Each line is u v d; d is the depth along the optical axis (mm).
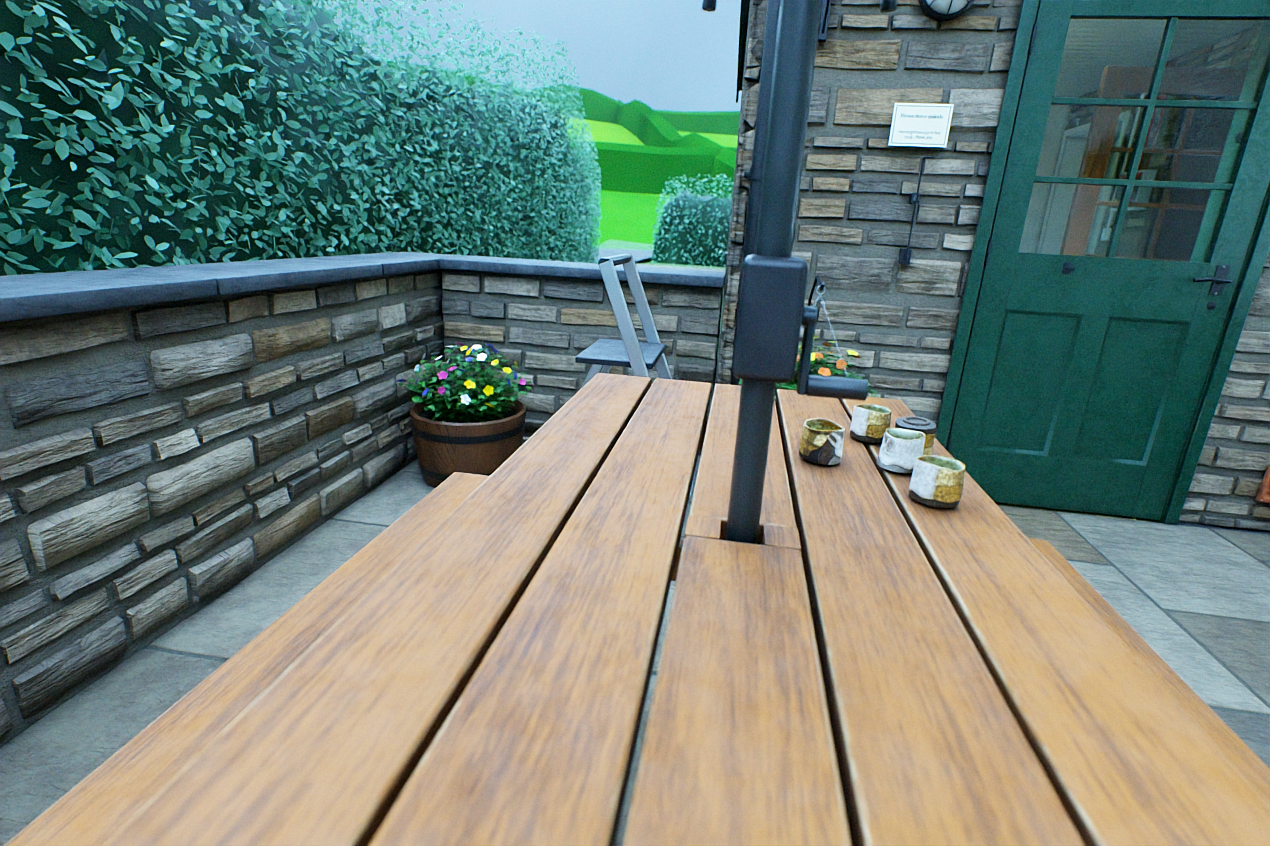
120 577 1499
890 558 706
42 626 1330
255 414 1867
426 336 2845
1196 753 453
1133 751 452
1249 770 826
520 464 919
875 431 1080
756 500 723
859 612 601
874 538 751
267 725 433
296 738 424
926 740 452
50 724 1339
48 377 1299
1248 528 2627
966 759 437
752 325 651
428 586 605
